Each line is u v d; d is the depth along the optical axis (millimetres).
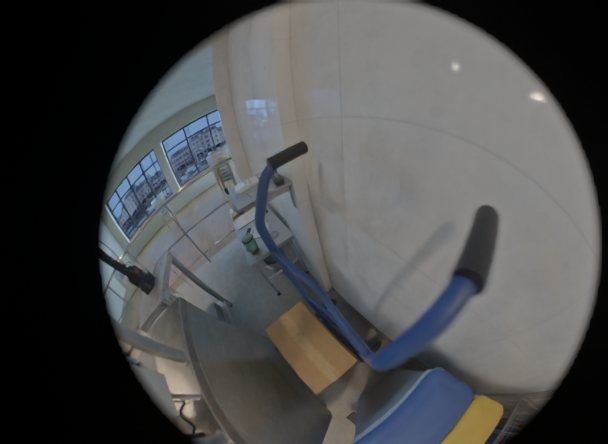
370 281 593
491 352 247
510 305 171
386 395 437
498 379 237
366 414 369
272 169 246
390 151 228
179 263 567
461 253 94
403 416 232
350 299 998
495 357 236
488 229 88
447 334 388
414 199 254
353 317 1102
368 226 404
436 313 88
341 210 456
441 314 85
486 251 78
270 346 754
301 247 926
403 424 207
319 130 309
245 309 1094
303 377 413
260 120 380
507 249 151
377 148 242
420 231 284
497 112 68
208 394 120
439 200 216
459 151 144
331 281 1091
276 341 503
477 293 79
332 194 441
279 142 376
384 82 140
